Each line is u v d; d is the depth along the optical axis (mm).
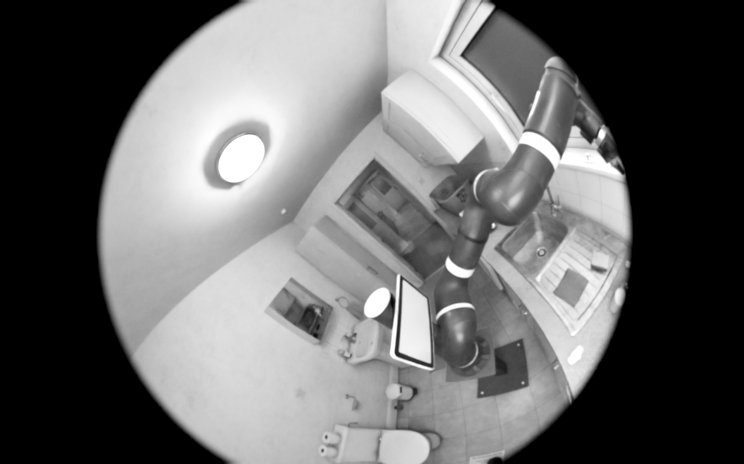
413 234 4223
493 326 1015
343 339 1433
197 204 442
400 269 2404
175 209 316
